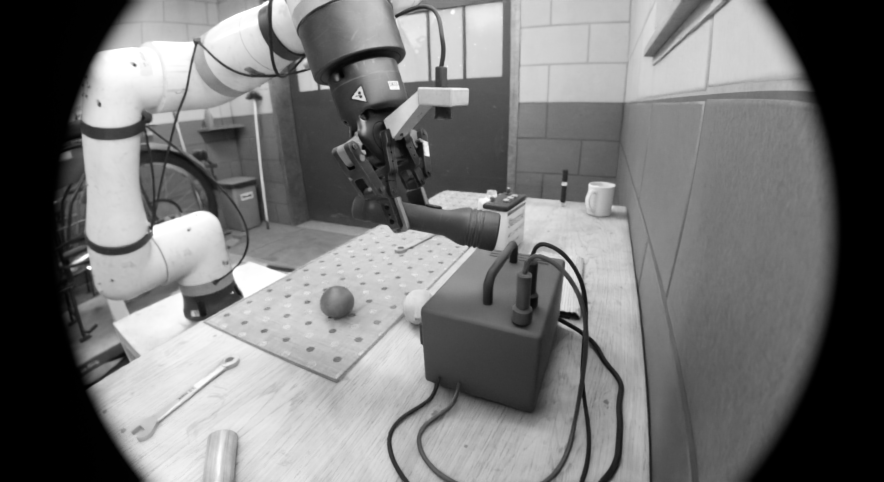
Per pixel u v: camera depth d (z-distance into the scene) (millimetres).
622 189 1522
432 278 701
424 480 313
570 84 2236
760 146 189
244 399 407
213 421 371
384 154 343
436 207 377
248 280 998
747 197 204
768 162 177
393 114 335
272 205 3916
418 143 406
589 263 750
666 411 305
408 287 669
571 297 598
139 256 609
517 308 351
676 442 264
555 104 2319
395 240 907
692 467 215
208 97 579
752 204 196
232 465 305
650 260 565
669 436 277
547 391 416
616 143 2237
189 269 745
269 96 3392
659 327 420
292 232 3654
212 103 602
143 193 1334
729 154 244
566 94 2267
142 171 2942
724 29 257
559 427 365
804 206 134
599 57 2107
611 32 2027
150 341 711
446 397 414
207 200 1720
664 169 526
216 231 799
